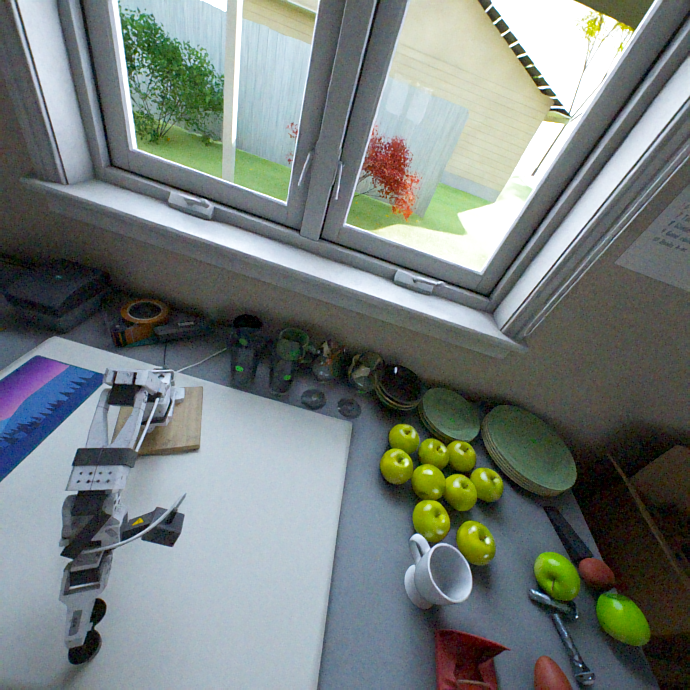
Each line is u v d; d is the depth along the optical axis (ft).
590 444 3.572
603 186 2.071
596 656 1.908
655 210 2.024
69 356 2.293
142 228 2.533
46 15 1.931
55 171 2.351
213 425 2.227
